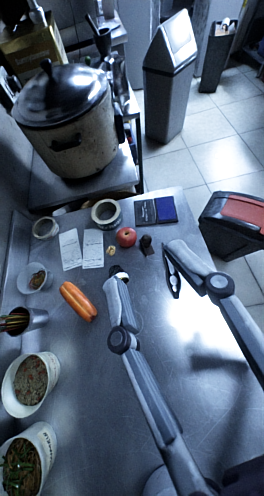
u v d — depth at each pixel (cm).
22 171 63.6
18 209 56.4
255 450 29.5
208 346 36.7
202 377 34.8
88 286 47.0
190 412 32.9
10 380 36.0
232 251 109.3
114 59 81.9
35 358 37.2
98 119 45.1
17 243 50.5
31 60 65.2
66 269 50.2
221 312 6.8
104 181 59.7
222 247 112.1
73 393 37.4
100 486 30.9
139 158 113.4
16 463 30.1
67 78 41.9
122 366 37.9
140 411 34.3
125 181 58.0
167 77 133.7
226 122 184.8
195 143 179.8
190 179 161.5
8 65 70.5
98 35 105.3
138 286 44.6
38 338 43.6
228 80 215.3
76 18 112.0
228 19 169.8
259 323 106.2
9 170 56.2
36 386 35.2
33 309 40.4
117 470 31.4
